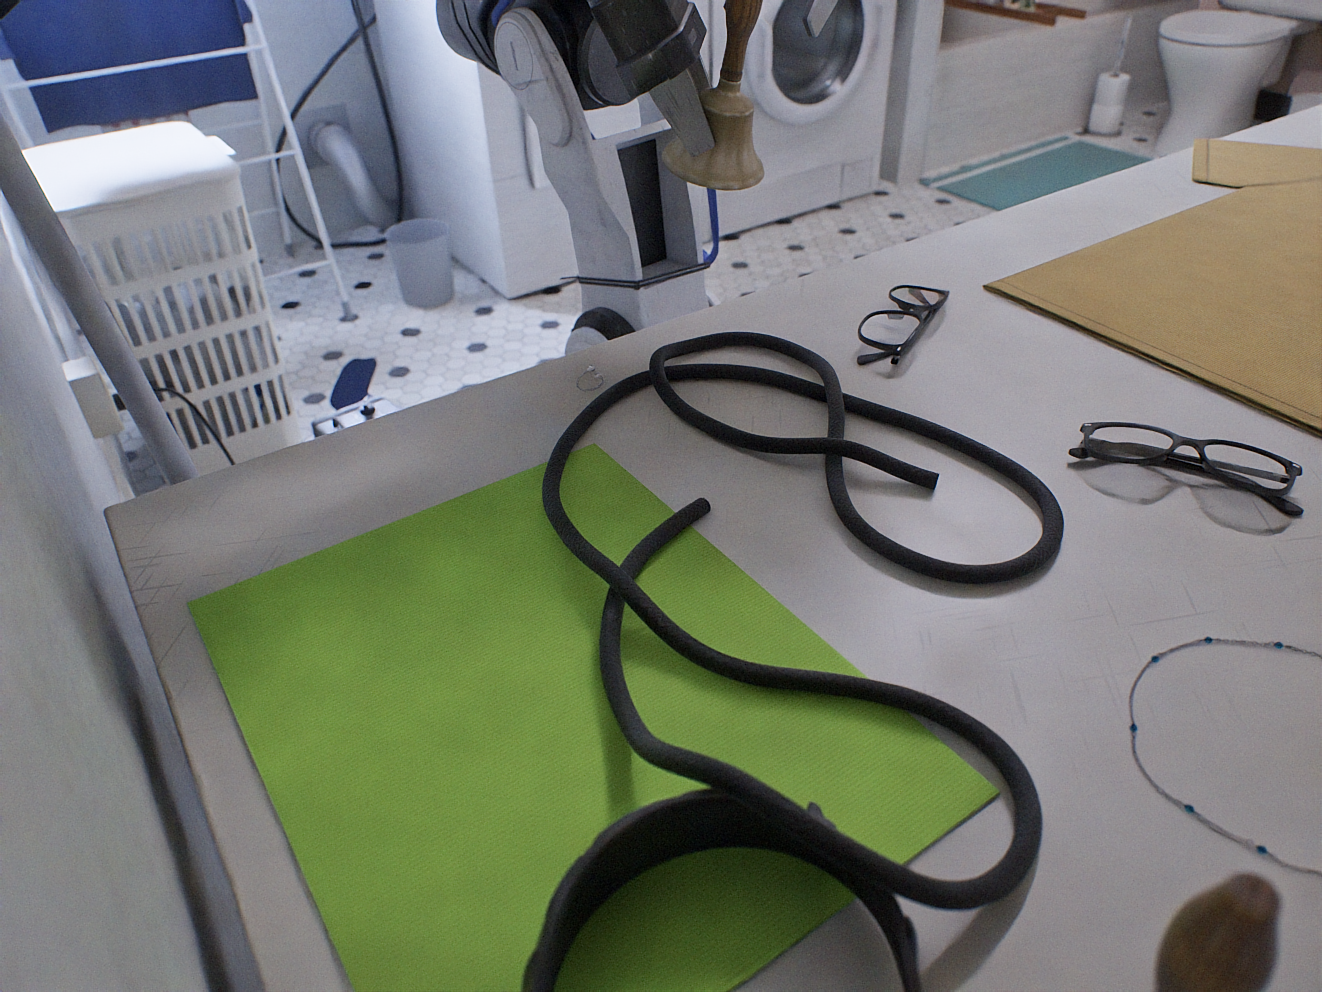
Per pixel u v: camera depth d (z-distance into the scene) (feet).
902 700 1.621
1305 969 1.285
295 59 9.431
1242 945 0.819
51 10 7.005
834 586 1.905
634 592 1.794
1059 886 1.388
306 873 1.428
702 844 1.419
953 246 3.209
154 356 6.287
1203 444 2.130
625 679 1.715
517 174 8.355
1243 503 2.079
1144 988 1.271
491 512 2.111
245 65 7.860
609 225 3.492
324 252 10.036
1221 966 0.832
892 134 10.938
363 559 1.996
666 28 2.236
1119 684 1.686
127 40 7.343
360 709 1.676
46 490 1.946
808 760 1.565
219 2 7.569
